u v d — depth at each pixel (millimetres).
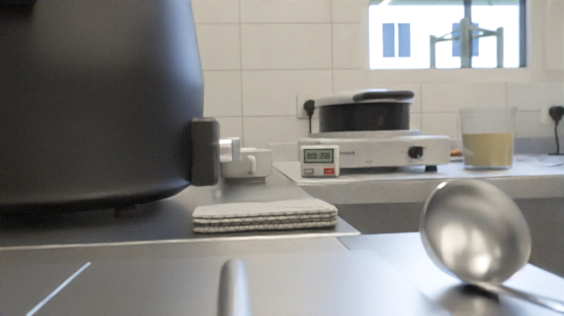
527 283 229
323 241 330
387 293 201
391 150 887
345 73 1429
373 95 839
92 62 394
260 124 1415
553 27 1576
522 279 235
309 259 259
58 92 383
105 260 292
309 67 1419
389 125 934
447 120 1462
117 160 414
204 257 269
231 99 1404
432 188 794
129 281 227
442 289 223
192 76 492
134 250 317
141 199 454
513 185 806
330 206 383
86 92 393
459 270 240
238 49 1400
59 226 414
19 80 374
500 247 244
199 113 520
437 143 894
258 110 1412
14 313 188
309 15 1413
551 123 1480
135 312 186
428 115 1456
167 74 449
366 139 884
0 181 381
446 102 1459
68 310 190
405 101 945
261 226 371
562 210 853
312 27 1415
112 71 404
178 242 346
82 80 391
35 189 386
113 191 416
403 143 889
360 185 784
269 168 785
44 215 479
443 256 244
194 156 496
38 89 378
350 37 1426
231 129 1408
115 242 344
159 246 327
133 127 422
